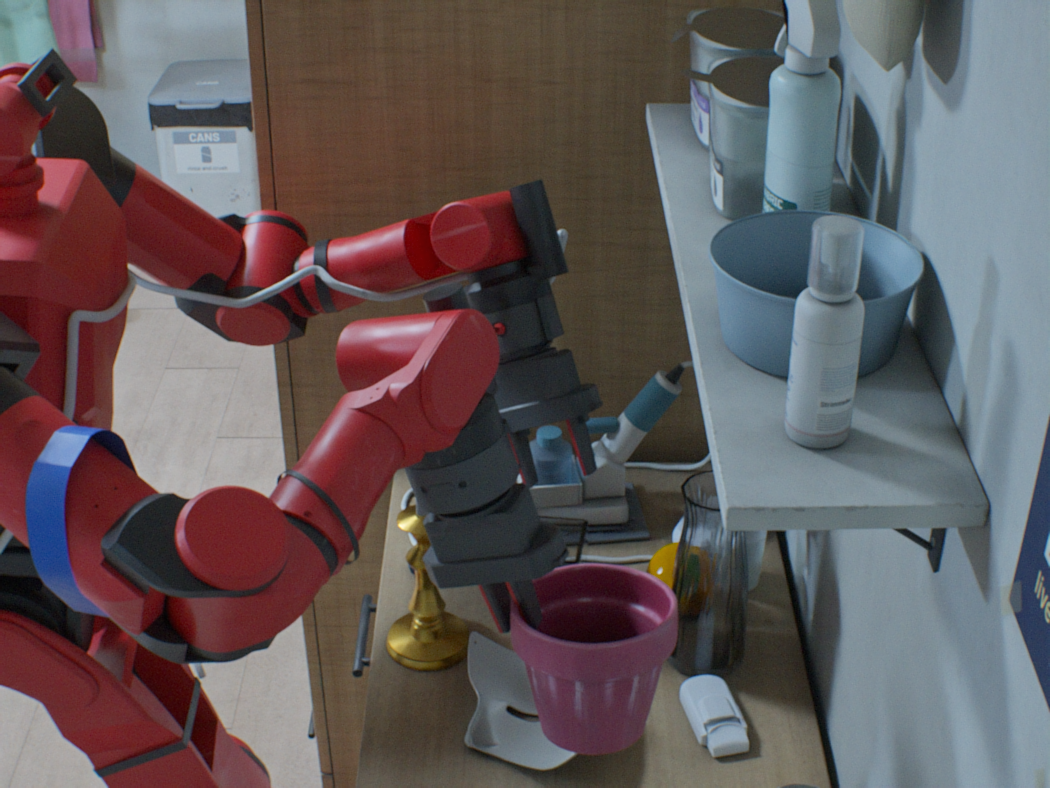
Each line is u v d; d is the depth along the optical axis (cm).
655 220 171.6
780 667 152.9
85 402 123.8
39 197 127.5
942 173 105.3
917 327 113.2
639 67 162.4
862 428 101.9
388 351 119.7
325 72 162.8
